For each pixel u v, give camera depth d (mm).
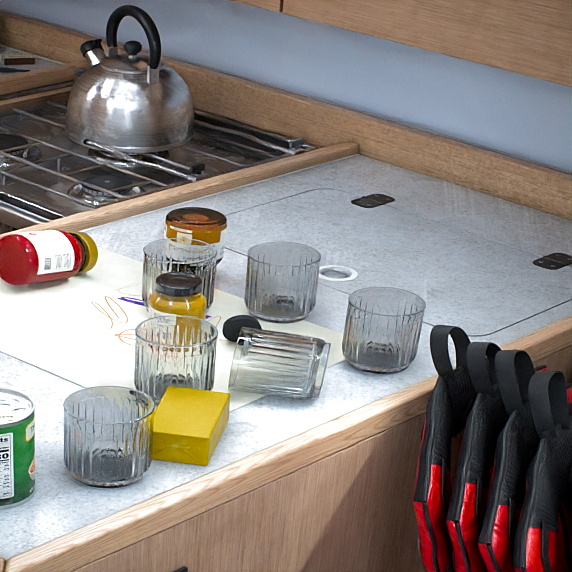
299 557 1652
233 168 2343
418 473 1553
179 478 1530
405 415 1681
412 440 1713
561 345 1866
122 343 1795
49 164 2466
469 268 2058
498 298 1973
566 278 2045
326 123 2483
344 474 1644
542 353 1840
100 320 1848
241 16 2662
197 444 1542
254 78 2693
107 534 1405
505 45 2120
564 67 2072
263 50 2657
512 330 1887
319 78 2598
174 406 1589
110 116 2402
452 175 2356
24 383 1694
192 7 2729
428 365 1788
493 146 2417
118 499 1488
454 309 1935
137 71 2411
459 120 2442
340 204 2250
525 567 1442
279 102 2532
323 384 1731
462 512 1499
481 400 1598
